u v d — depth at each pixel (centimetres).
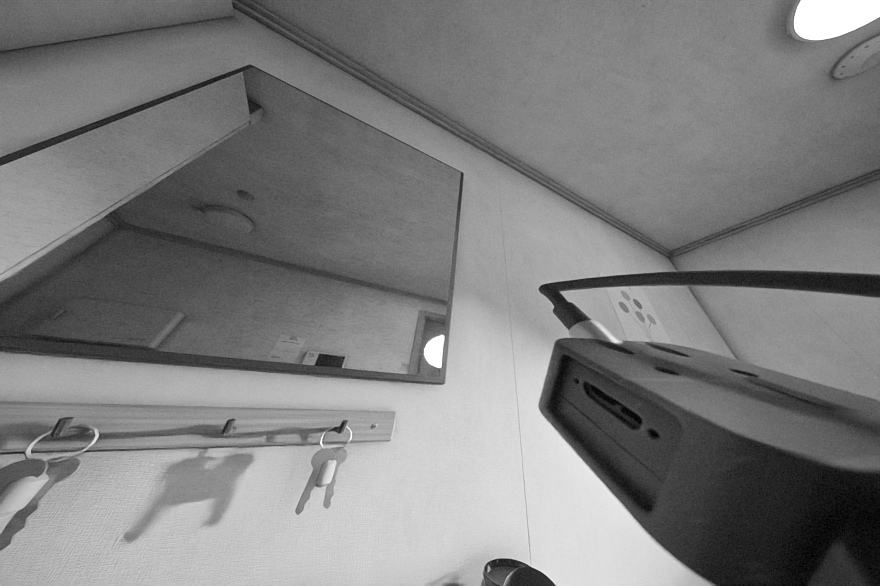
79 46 36.6
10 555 15.9
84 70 35.0
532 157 99.4
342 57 71.8
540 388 45.7
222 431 20.1
